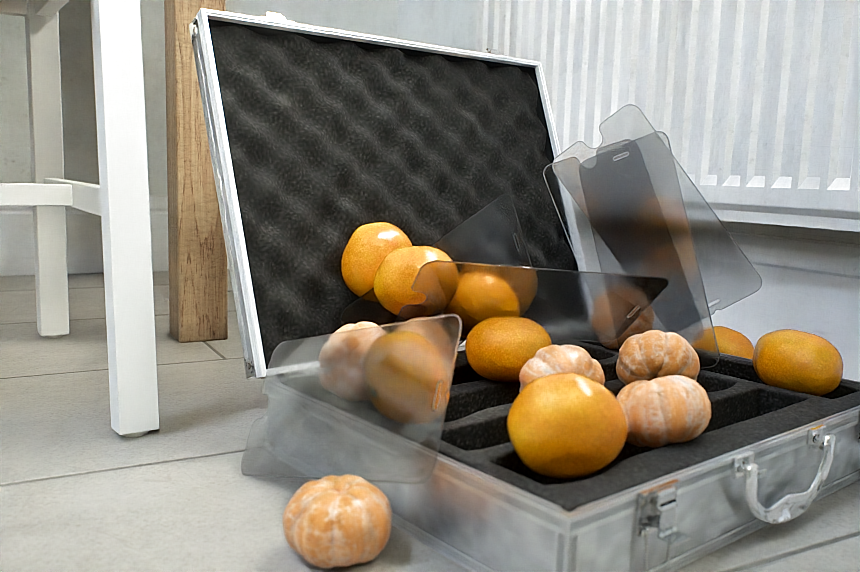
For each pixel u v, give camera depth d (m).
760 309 0.981
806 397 0.617
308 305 0.676
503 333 0.606
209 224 0.987
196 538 0.478
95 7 0.631
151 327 0.648
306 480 0.570
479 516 0.438
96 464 0.589
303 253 0.684
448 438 0.517
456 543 0.455
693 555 0.466
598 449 0.436
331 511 0.435
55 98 0.959
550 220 0.881
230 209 0.640
